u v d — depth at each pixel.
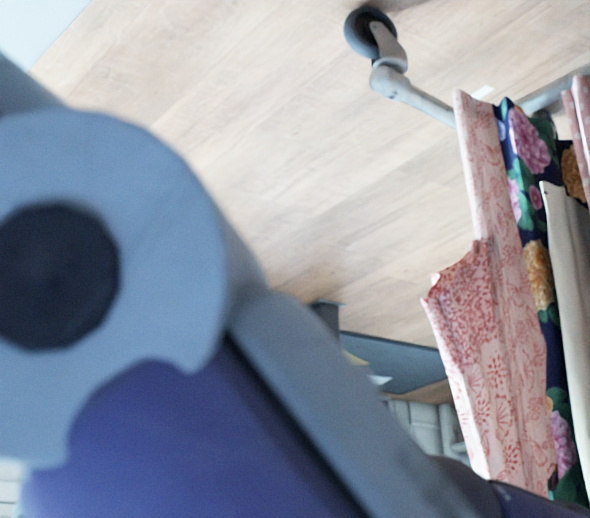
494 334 1.290
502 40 1.698
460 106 1.445
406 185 2.220
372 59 1.577
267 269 2.668
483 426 1.222
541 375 1.339
